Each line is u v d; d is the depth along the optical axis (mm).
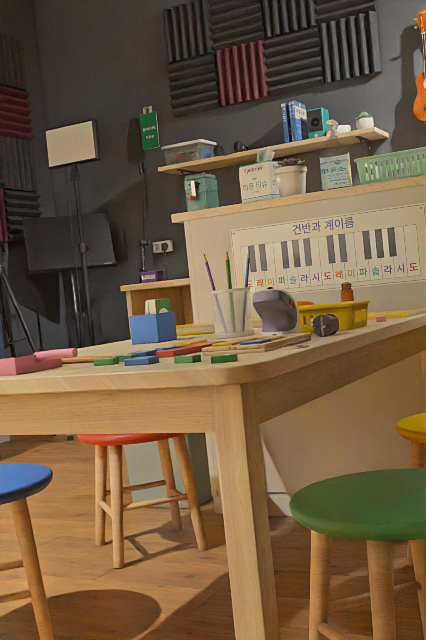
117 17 4769
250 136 4437
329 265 2236
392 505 1160
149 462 2585
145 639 1595
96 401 1157
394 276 2156
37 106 4996
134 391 1127
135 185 4793
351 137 3983
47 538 2373
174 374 1054
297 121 4115
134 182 4795
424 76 3907
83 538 2335
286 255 2292
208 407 1075
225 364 1049
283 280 2301
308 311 1542
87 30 4871
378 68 4066
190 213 2424
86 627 1684
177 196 4670
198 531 2108
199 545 2109
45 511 2695
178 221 2445
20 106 4837
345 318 1512
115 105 4818
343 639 1214
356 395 2231
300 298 2286
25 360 1241
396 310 1985
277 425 2345
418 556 1339
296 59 4264
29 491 1554
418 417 1851
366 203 2181
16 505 1566
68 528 2458
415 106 3934
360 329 1503
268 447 2363
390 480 1304
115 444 2033
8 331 4399
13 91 4750
